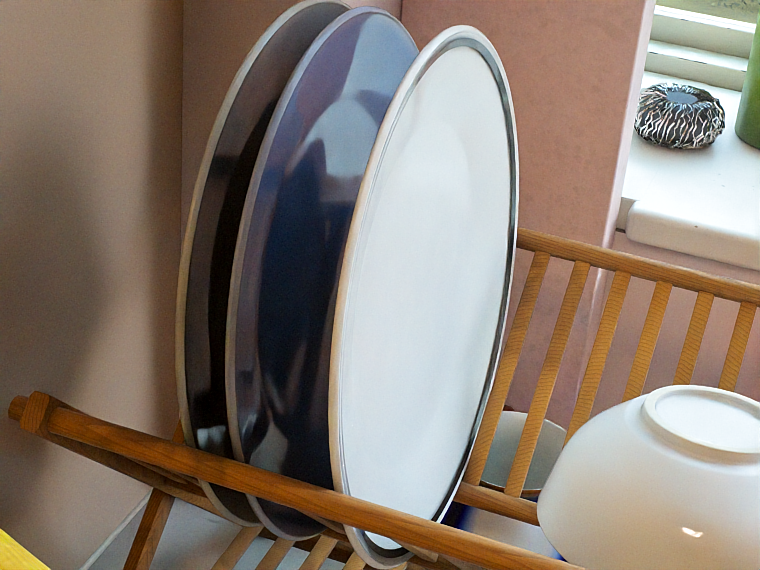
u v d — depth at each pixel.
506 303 0.846
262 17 0.866
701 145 1.090
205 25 0.883
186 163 0.933
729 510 0.648
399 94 0.626
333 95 0.707
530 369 1.052
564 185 0.978
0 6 0.701
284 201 0.677
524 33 0.941
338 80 0.705
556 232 0.996
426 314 0.749
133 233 0.893
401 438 0.740
